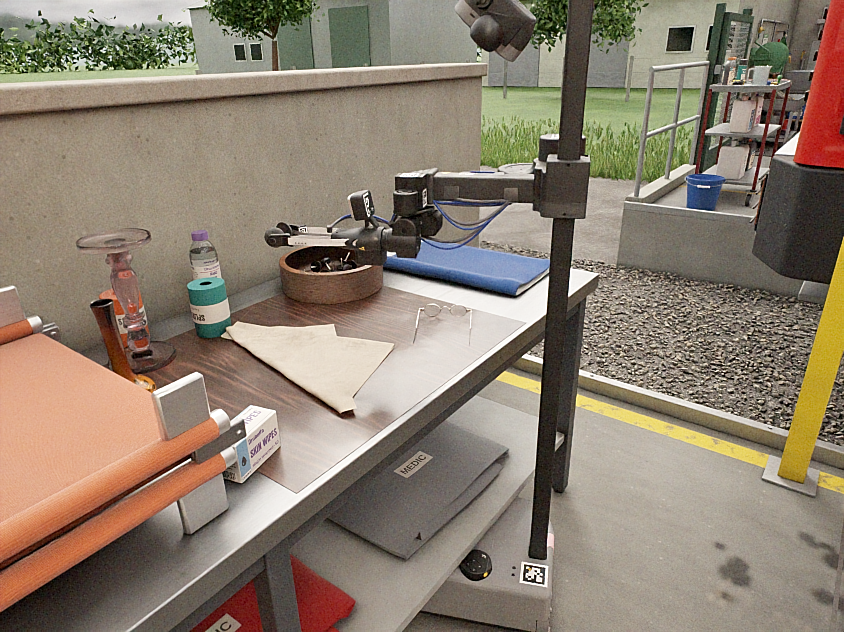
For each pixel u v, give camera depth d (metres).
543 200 1.013
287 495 0.781
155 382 1.061
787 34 8.563
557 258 1.066
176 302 1.378
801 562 1.534
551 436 1.220
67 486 0.634
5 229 1.067
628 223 4.972
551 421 1.205
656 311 4.221
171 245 1.335
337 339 1.191
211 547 0.701
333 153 1.672
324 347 1.162
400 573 1.256
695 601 1.433
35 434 0.724
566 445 1.708
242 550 0.706
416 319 1.287
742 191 5.450
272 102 1.467
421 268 1.522
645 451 1.969
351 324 1.271
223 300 1.215
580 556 1.567
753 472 1.861
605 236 5.961
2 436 0.722
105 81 1.140
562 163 0.979
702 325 3.970
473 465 1.520
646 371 3.418
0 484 0.639
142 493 0.656
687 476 1.850
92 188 1.171
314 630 1.095
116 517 0.627
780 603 1.423
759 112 5.160
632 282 4.749
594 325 4.032
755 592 1.453
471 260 1.586
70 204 1.145
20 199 1.075
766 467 1.866
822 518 1.675
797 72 8.715
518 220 6.599
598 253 5.469
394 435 0.918
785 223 2.003
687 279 4.790
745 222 4.439
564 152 0.990
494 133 13.341
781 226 2.029
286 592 0.823
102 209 1.196
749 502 1.739
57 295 1.164
